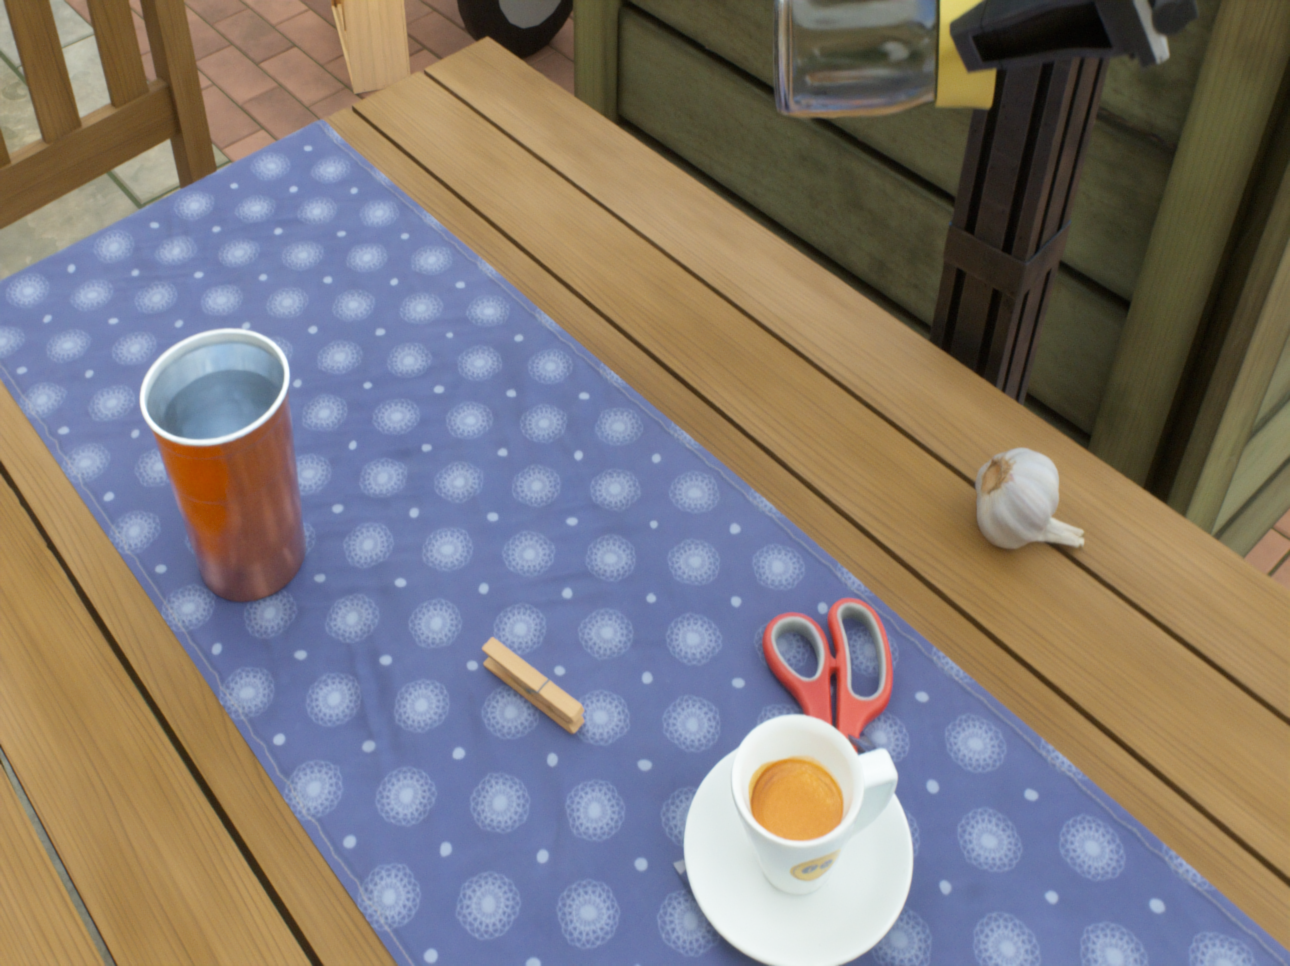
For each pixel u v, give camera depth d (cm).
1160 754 73.4
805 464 89.0
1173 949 66.0
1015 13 51.5
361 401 94.7
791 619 78.7
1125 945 66.3
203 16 292.5
